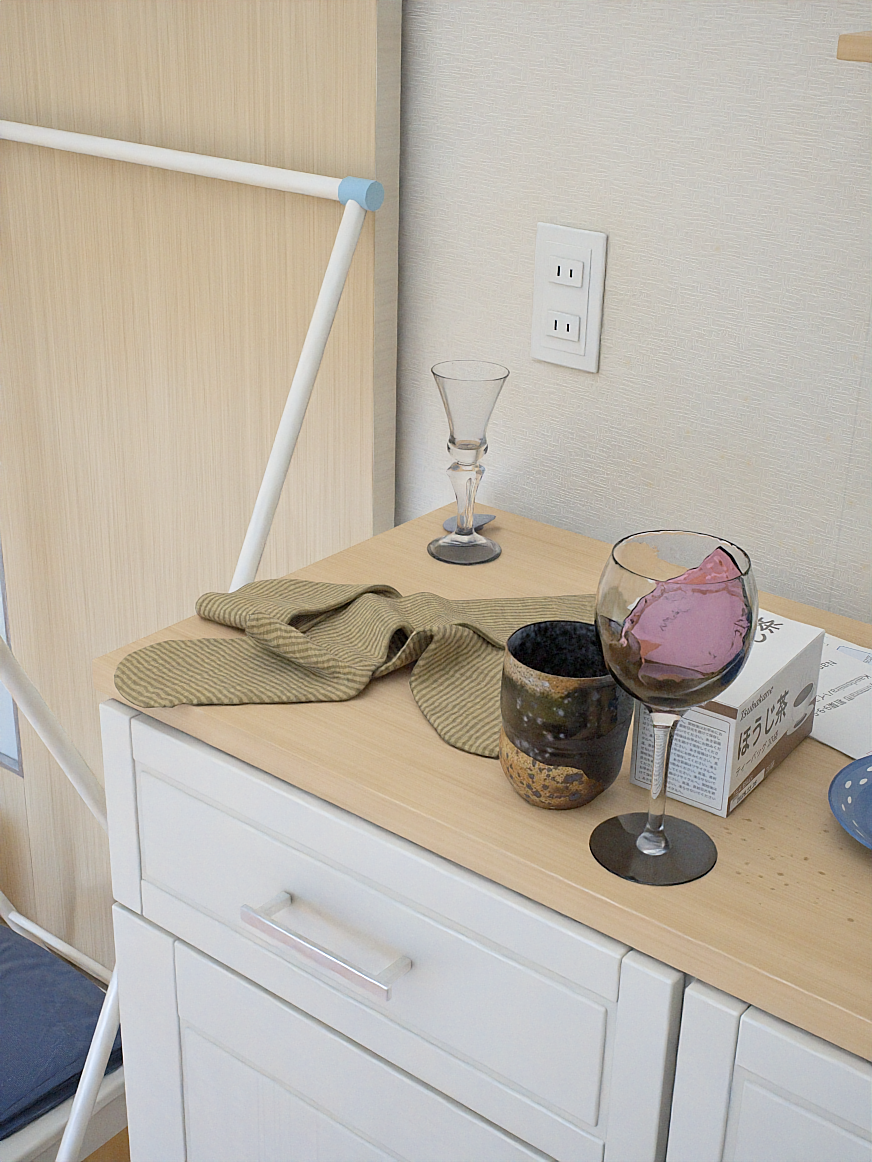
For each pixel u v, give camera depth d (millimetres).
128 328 1637
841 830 948
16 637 1958
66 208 1641
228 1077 1171
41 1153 1551
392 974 979
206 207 1508
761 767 984
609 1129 925
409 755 1017
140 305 1614
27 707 1236
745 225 1208
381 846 977
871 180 1134
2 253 1734
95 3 1518
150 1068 1239
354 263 1410
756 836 940
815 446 1228
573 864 908
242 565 1364
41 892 2114
